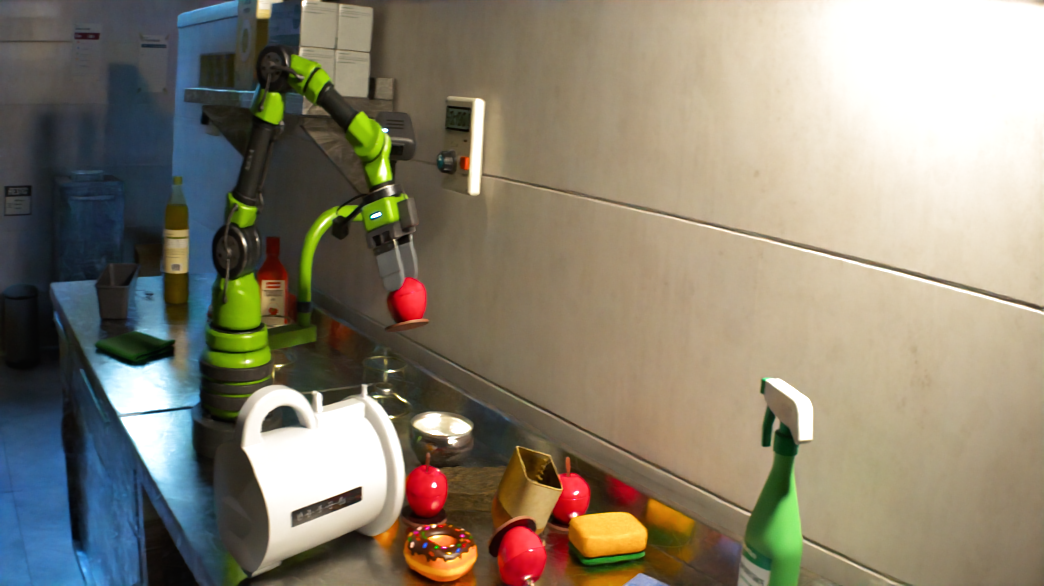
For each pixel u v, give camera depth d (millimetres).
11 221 4642
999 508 921
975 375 949
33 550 2753
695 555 1237
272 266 2132
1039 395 879
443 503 1313
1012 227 903
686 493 1330
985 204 931
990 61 913
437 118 1835
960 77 948
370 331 2097
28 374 4460
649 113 1364
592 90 1464
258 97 1379
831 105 1102
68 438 2485
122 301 2111
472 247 1750
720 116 1253
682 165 1315
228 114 2557
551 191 1556
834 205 1107
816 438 1140
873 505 1068
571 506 1321
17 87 4551
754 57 1199
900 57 1014
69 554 2799
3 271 4641
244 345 1417
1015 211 899
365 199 1373
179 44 3419
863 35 1056
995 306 925
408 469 1487
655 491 1382
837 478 1113
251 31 2106
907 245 1021
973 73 933
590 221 1480
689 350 1318
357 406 1195
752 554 1031
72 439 2486
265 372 1448
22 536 2821
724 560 1194
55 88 4733
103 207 4665
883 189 1046
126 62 5045
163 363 1844
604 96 1442
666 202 1344
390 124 1656
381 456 1182
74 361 2165
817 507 1140
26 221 4715
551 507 1243
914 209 1011
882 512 1057
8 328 4489
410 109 1920
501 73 1657
